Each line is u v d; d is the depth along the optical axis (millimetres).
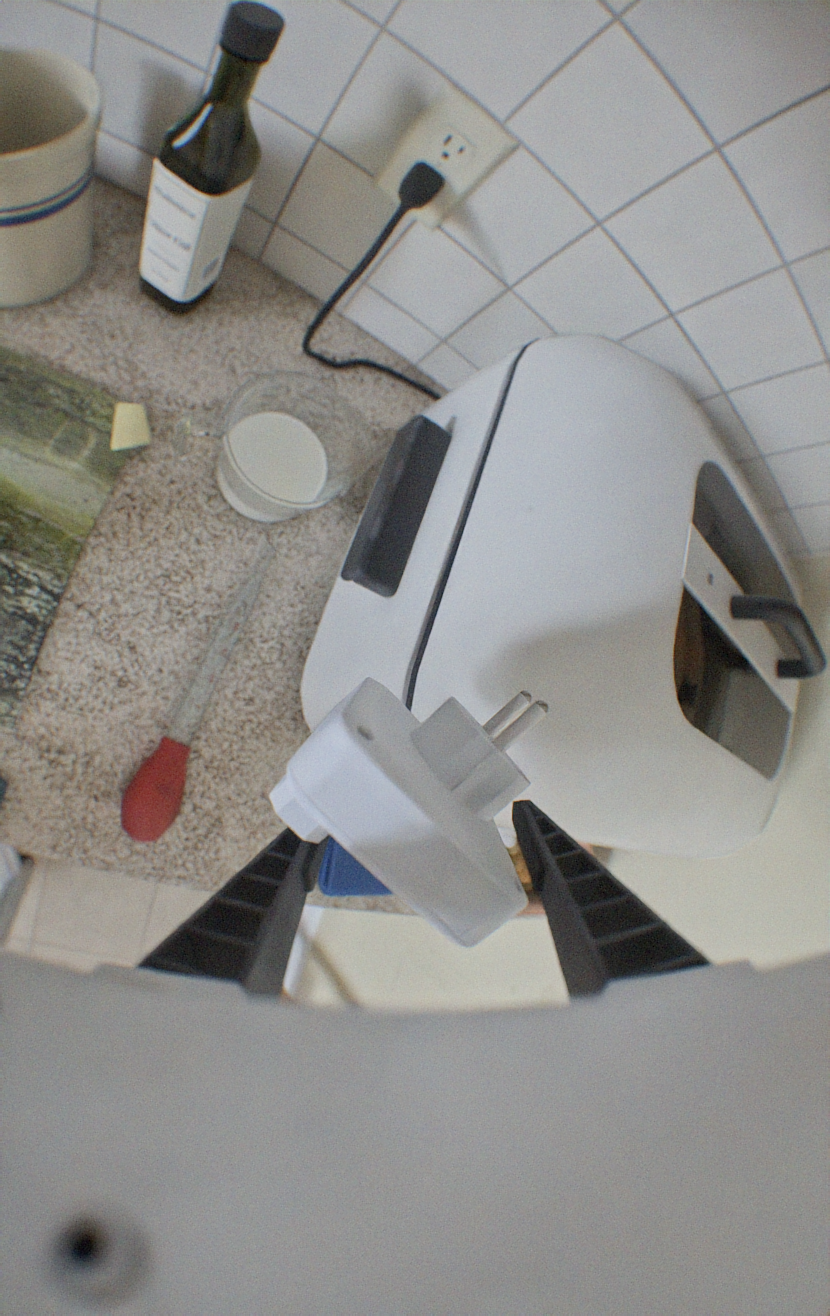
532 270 344
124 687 366
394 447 328
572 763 232
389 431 496
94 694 352
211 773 408
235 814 421
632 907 82
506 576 246
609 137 211
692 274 290
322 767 98
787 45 109
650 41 140
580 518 243
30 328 294
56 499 323
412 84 206
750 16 104
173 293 329
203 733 404
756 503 357
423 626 275
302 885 101
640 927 73
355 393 471
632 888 650
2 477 297
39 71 151
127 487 358
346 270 395
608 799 254
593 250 305
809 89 126
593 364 266
